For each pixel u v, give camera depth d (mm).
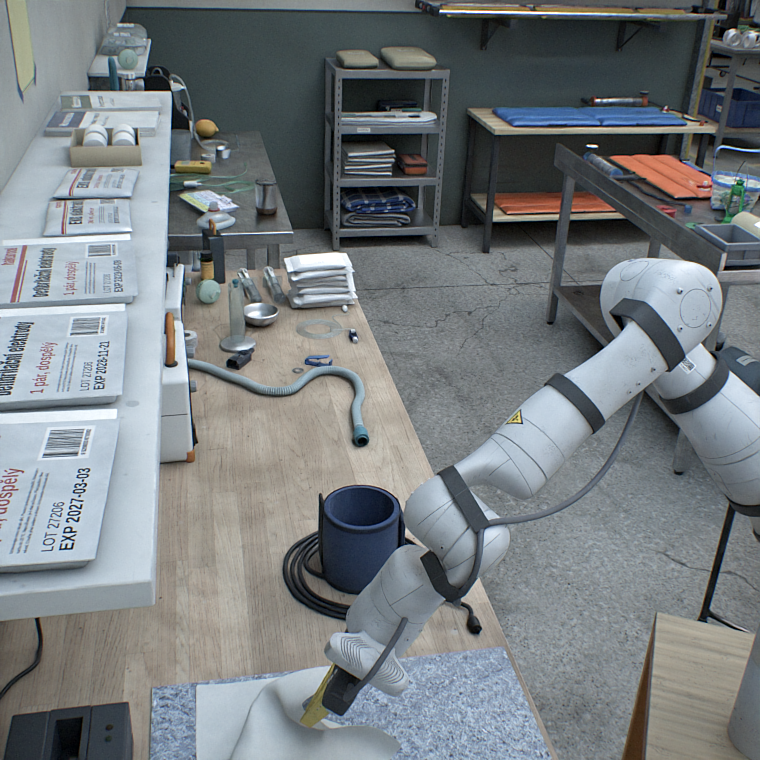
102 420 815
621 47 5384
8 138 1541
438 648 1264
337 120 4911
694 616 2630
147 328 1022
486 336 4283
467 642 1276
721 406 982
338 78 4809
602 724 2269
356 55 4873
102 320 1004
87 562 659
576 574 2777
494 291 4785
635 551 2887
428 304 4599
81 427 803
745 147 7953
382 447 1723
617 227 5823
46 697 1163
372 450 1713
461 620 1315
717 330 3017
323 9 5008
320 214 5547
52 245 1208
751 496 1019
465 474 874
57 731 1045
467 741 1122
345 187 5498
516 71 5367
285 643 1262
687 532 2985
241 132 4051
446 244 5416
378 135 5389
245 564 1408
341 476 1632
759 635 1149
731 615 2639
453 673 1220
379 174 5133
